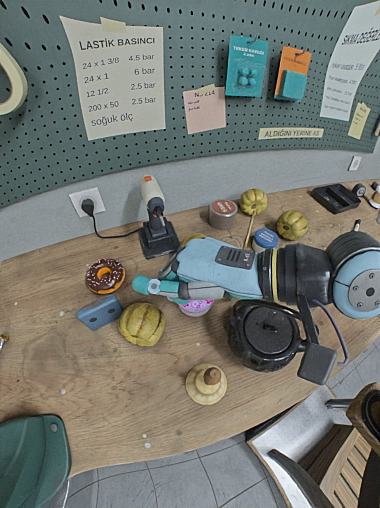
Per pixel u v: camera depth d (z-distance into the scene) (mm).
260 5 278
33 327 428
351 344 394
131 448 279
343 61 394
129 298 489
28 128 329
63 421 293
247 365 339
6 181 388
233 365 388
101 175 515
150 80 361
